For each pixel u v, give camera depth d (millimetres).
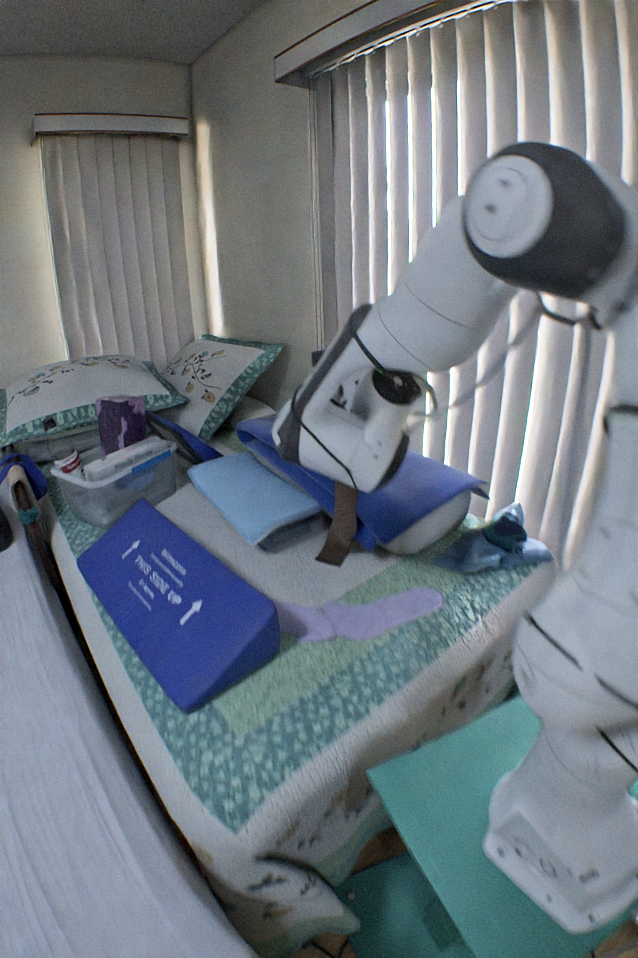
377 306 454
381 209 1117
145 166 1705
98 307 1809
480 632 776
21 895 359
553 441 958
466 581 893
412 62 876
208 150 1783
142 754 593
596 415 866
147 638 727
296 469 1099
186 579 799
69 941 321
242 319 1972
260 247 1701
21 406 1348
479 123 819
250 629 678
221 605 730
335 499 944
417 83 888
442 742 555
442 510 981
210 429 1631
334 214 1268
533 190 227
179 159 1789
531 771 388
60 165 1483
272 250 1647
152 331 2007
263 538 1029
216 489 1120
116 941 334
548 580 924
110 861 426
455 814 457
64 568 999
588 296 271
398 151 1009
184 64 1667
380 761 657
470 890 369
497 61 724
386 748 643
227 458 1239
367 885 849
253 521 979
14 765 532
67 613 1193
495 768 509
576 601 268
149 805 574
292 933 601
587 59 596
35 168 1484
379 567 956
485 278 360
